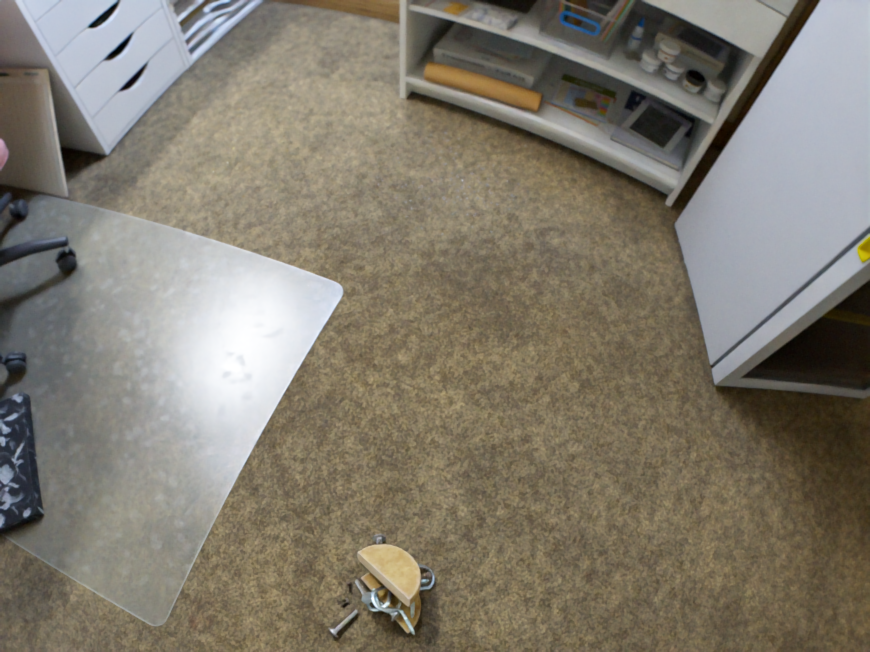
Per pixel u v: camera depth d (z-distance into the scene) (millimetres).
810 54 528
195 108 1172
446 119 1167
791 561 1089
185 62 1156
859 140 518
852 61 455
